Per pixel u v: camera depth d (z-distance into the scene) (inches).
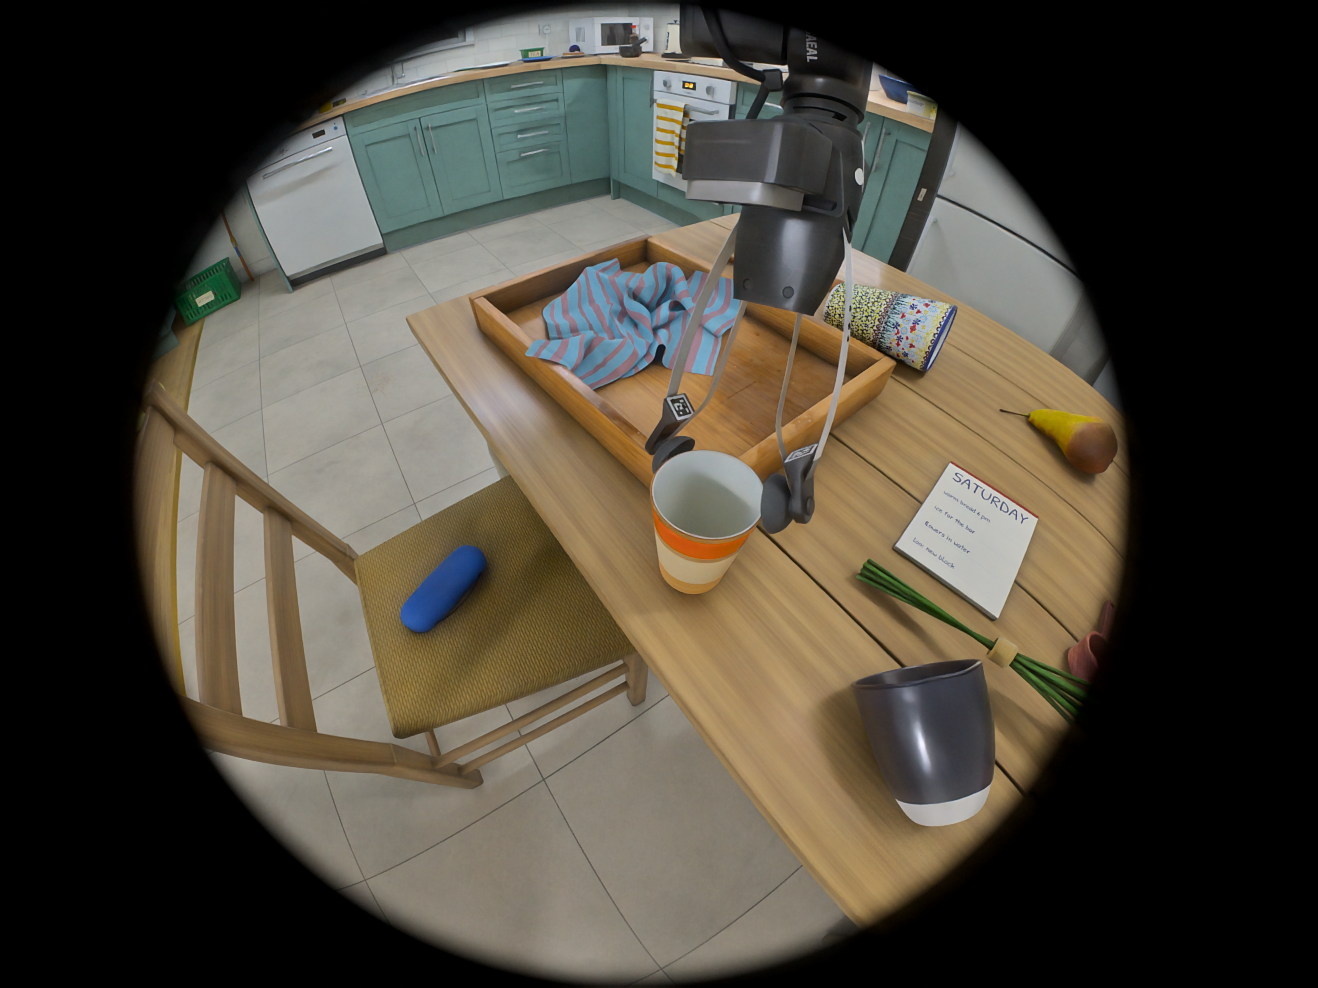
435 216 97.04
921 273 56.82
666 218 106.10
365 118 74.22
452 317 24.63
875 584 13.56
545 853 31.64
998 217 44.22
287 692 16.75
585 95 94.71
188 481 55.69
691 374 20.31
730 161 6.18
